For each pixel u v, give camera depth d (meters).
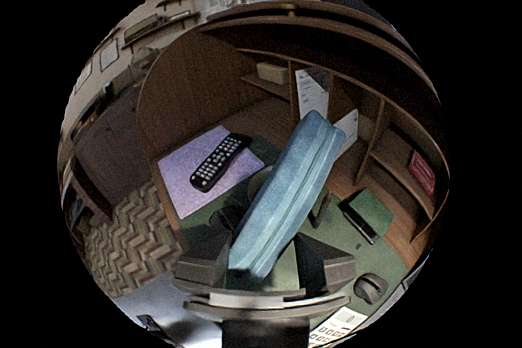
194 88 0.504
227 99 0.603
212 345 0.151
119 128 1.063
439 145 0.125
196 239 0.360
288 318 0.068
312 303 0.075
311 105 0.467
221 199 0.423
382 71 0.310
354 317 0.160
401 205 0.325
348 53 0.366
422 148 0.281
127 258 0.994
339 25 0.122
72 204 0.909
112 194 1.284
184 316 0.208
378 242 0.287
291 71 0.373
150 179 1.548
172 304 0.226
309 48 0.418
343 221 0.343
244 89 0.619
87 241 1.008
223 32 0.428
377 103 0.379
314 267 0.112
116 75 1.018
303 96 0.434
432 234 0.174
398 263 0.224
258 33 0.493
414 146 0.294
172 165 0.515
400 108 0.190
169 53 0.378
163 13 0.868
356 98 0.400
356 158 0.451
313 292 0.101
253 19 0.215
